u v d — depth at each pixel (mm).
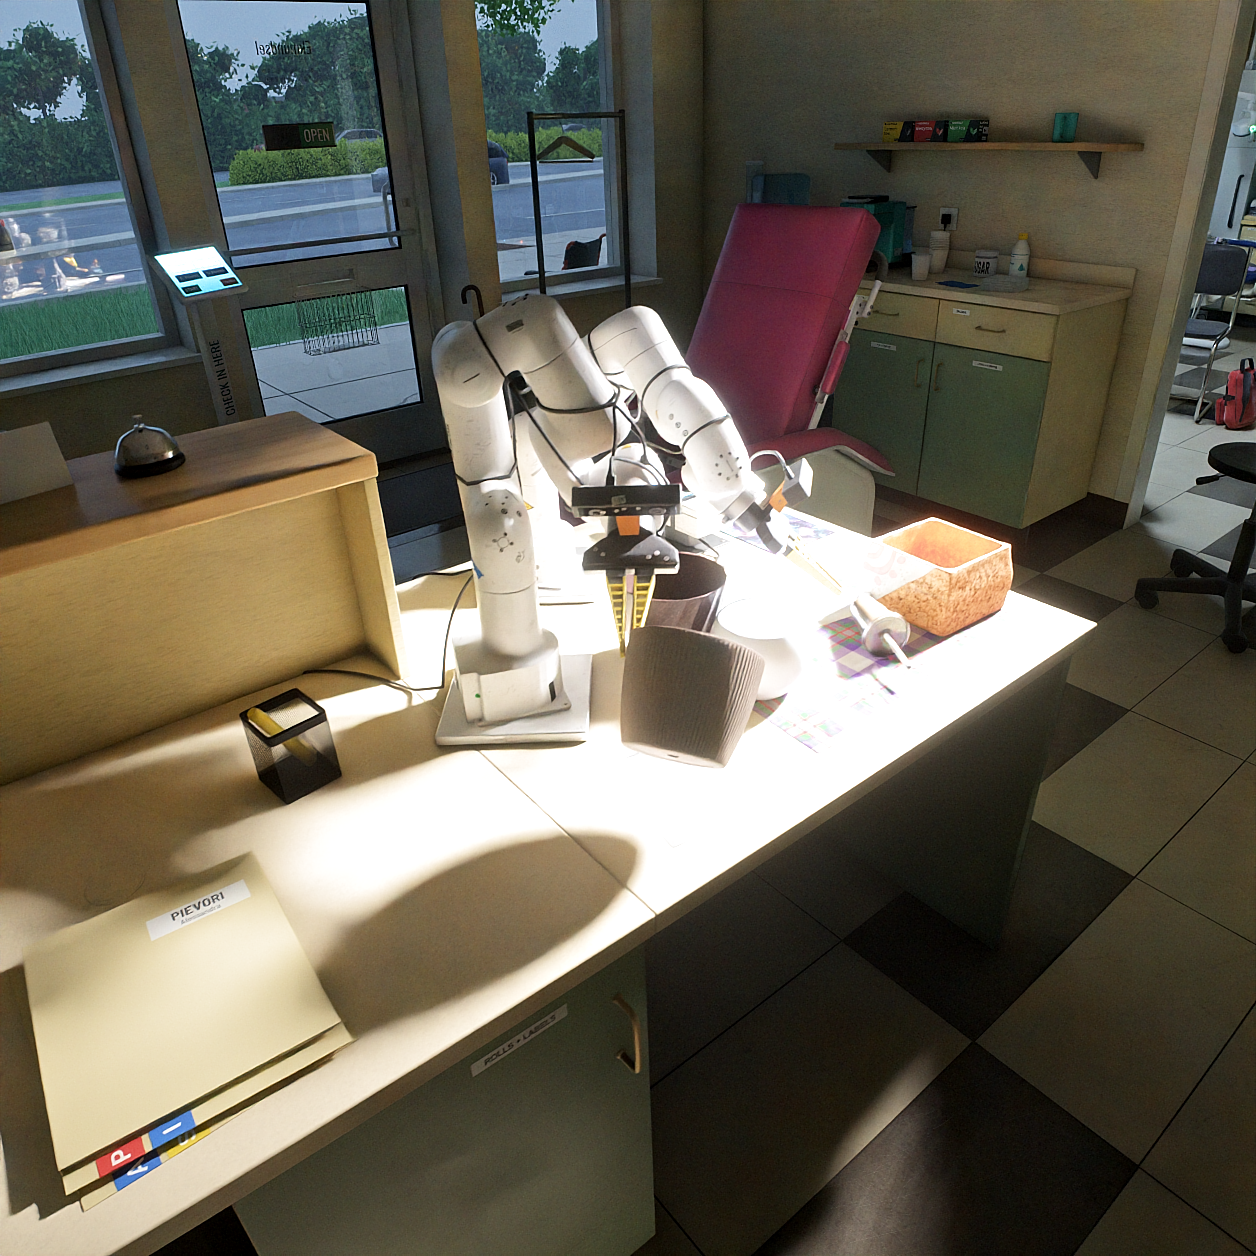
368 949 861
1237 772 2153
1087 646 2702
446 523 3750
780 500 1241
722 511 1248
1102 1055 1511
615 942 864
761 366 2536
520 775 1091
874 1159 1376
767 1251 1264
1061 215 3243
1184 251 2952
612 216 4683
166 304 3496
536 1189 977
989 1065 1508
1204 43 2696
